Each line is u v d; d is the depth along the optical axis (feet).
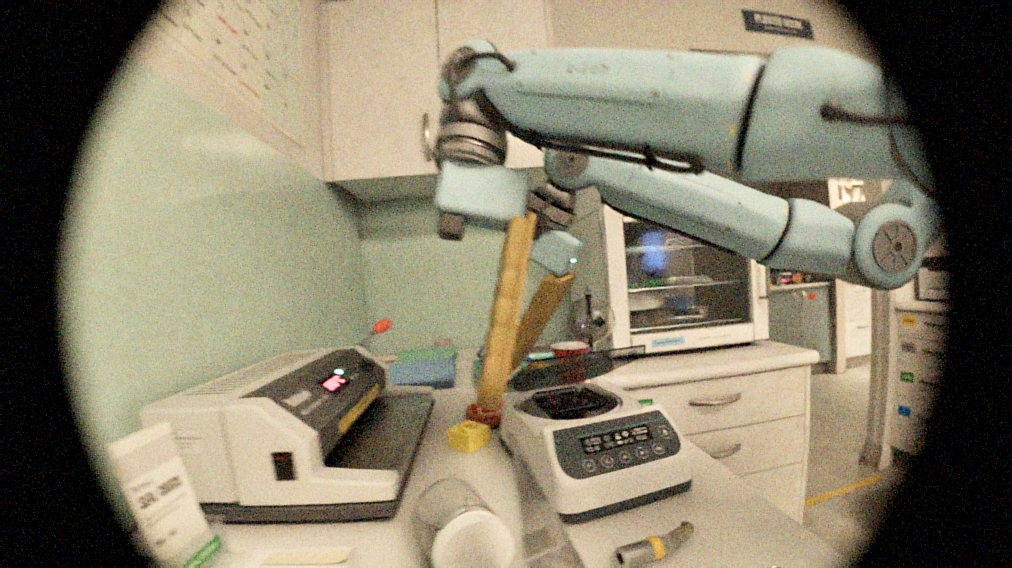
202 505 1.317
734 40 5.163
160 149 1.623
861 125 0.549
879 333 5.692
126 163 1.409
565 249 1.582
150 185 1.563
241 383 1.652
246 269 2.354
